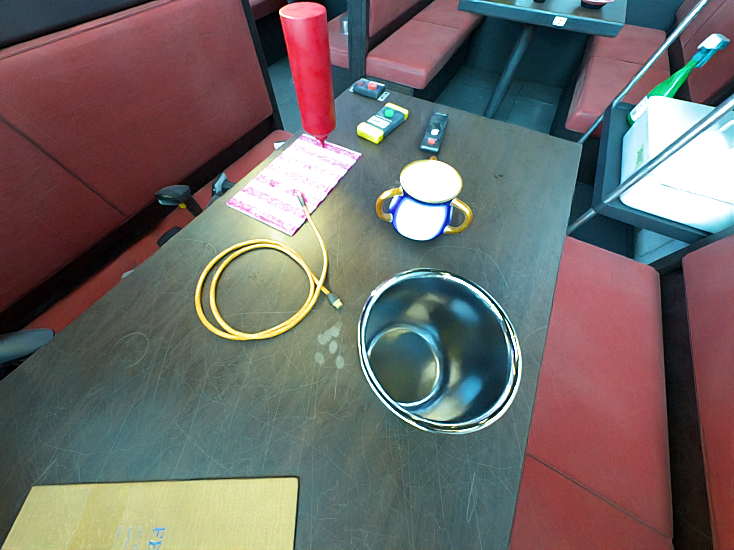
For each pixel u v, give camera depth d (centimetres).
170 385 34.2
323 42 40.6
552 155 59.7
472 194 53.0
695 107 81.7
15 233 56.0
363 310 21.1
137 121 66.0
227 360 35.9
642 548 46.5
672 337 66.2
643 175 66.5
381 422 32.2
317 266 43.9
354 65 158.7
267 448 30.7
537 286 42.1
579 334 66.2
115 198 69.2
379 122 62.0
